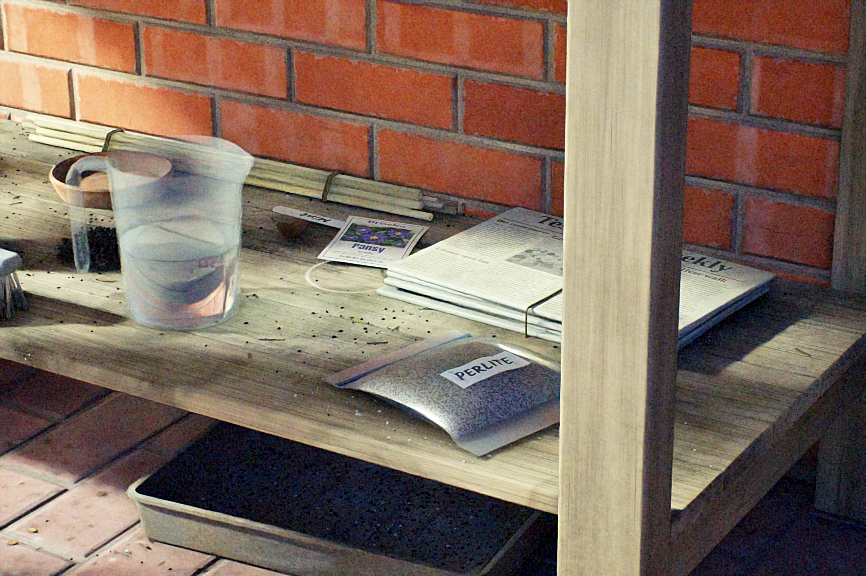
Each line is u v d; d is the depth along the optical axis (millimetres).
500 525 1885
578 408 1363
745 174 1889
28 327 1747
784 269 1904
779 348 1694
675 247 1316
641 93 1256
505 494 1484
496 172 2040
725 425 1558
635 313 1313
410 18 2034
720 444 1528
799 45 1817
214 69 2195
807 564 1821
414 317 1762
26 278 1854
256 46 2153
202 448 1956
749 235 1909
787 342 1705
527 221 1909
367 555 1743
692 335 1688
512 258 1819
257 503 1928
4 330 1741
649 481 1357
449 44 2019
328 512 1910
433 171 2082
